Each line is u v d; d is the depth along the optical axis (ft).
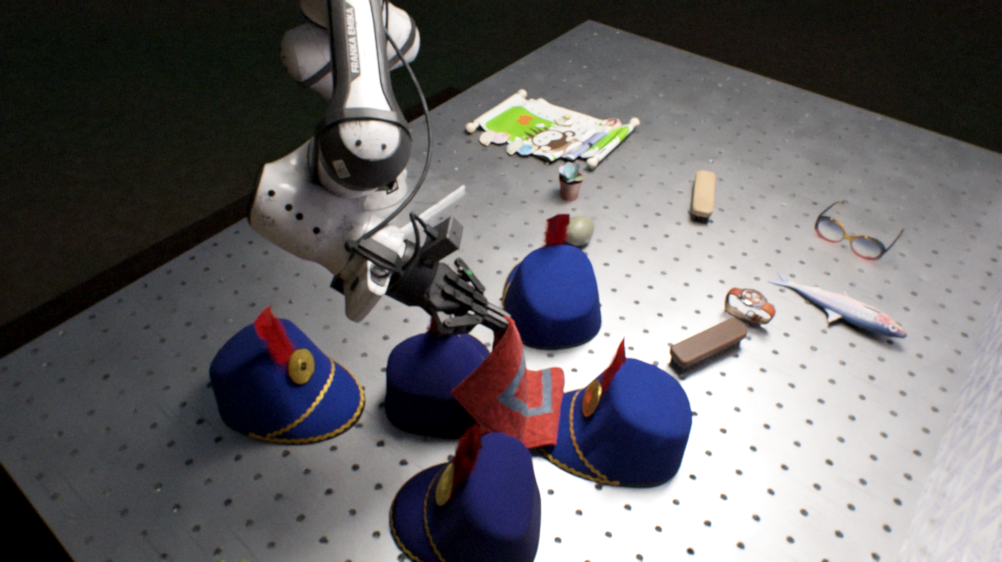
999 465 2.308
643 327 3.901
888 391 3.580
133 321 3.905
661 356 3.744
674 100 5.818
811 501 3.120
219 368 3.257
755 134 5.429
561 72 6.176
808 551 2.948
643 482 3.146
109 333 3.836
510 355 2.899
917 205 4.763
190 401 3.501
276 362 3.156
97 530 2.993
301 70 3.821
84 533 2.982
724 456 3.289
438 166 5.068
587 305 3.633
